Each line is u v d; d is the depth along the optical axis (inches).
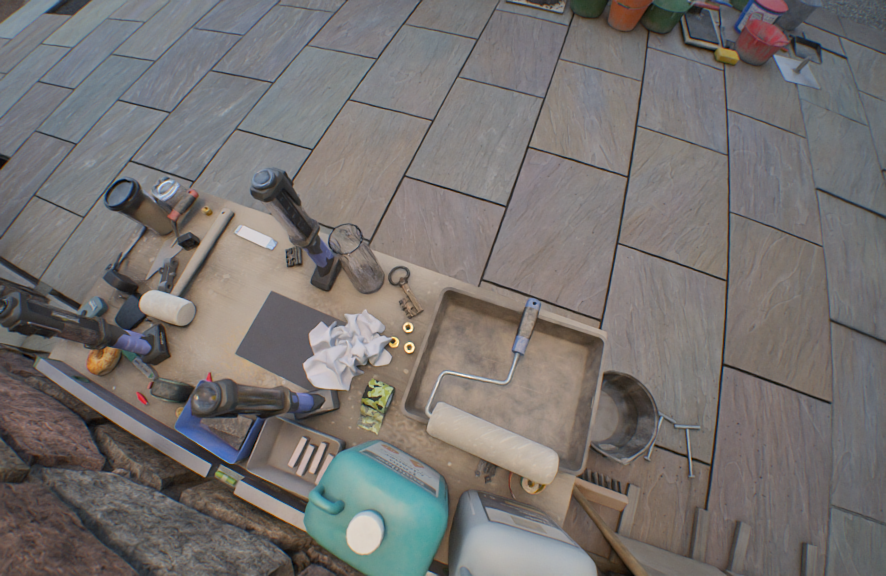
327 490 17.16
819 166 74.67
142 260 33.18
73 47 101.69
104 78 92.80
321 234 33.76
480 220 69.51
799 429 52.89
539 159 75.22
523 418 26.98
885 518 46.55
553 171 73.93
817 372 56.36
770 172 73.79
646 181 72.72
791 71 88.29
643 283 63.74
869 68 91.15
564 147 76.47
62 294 66.84
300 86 86.34
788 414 53.94
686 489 50.46
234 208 35.24
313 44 93.32
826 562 45.01
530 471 21.58
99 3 112.90
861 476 49.27
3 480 15.52
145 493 21.62
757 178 72.99
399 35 93.56
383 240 68.20
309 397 25.16
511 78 85.69
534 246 67.05
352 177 74.32
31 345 61.06
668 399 55.73
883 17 104.27
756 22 86.36
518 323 29.53
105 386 28.39
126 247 33.84
